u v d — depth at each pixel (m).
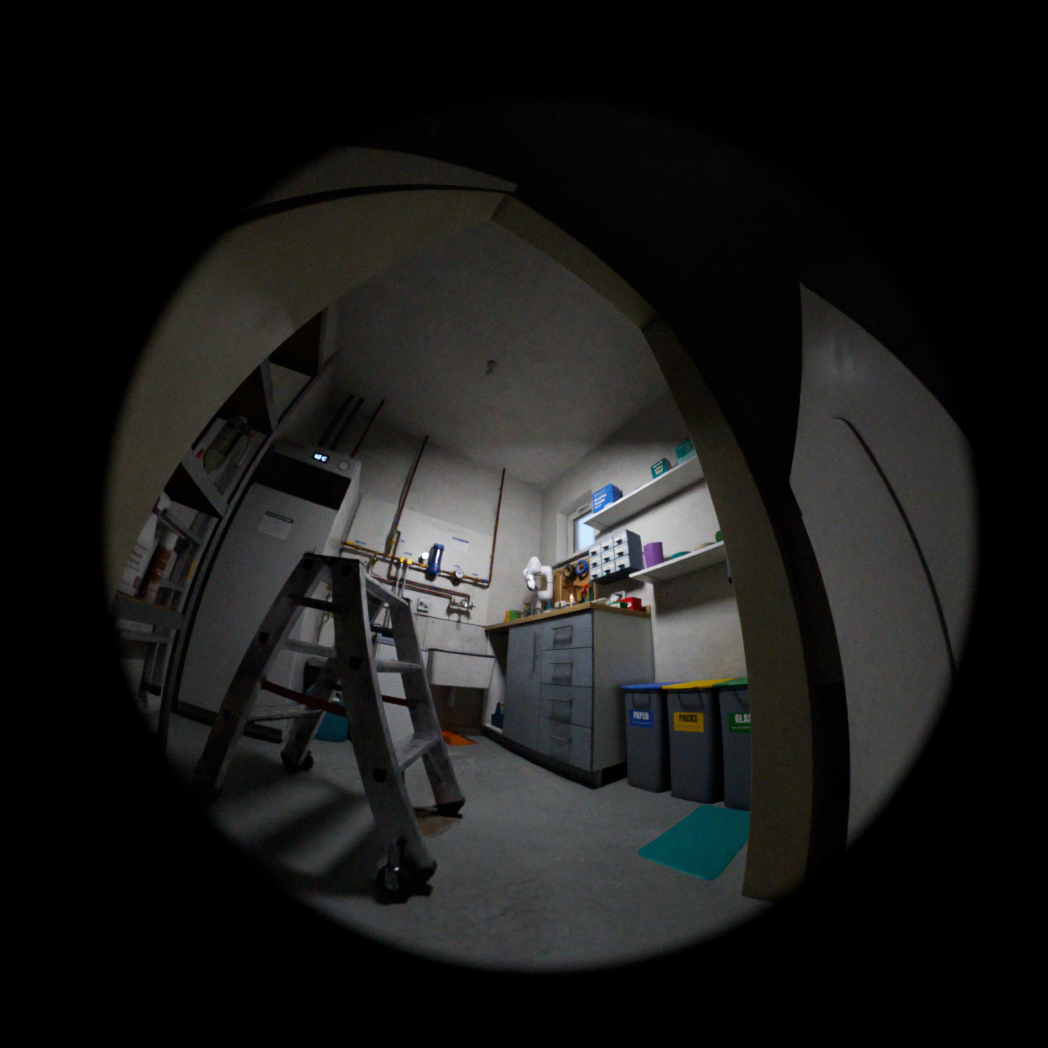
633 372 1.844
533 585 1.917
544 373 1.911
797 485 0.372
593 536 2.395
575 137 0.593
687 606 1.389
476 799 0.807
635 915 0.256
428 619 1.987
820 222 0.620
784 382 1.147
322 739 1.026
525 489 3.084
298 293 0.156
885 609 0.160
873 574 0.180
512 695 1.620
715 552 1.187
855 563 0.217
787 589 0.459
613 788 0.938
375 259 0.249
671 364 0.931
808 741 0.317
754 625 0.498
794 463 0.359
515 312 1.496
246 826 0.274
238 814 0.295
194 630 0.713
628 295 1.006
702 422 0.759
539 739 1.286
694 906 0.246
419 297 1.365
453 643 2.026
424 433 2.467
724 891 0.262
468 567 2.339
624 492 2.080
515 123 0.534
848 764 0.507
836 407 0.188
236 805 0.320
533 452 2.689
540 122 0.531
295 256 0.121
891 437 0.121
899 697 0.123
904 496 0.121
